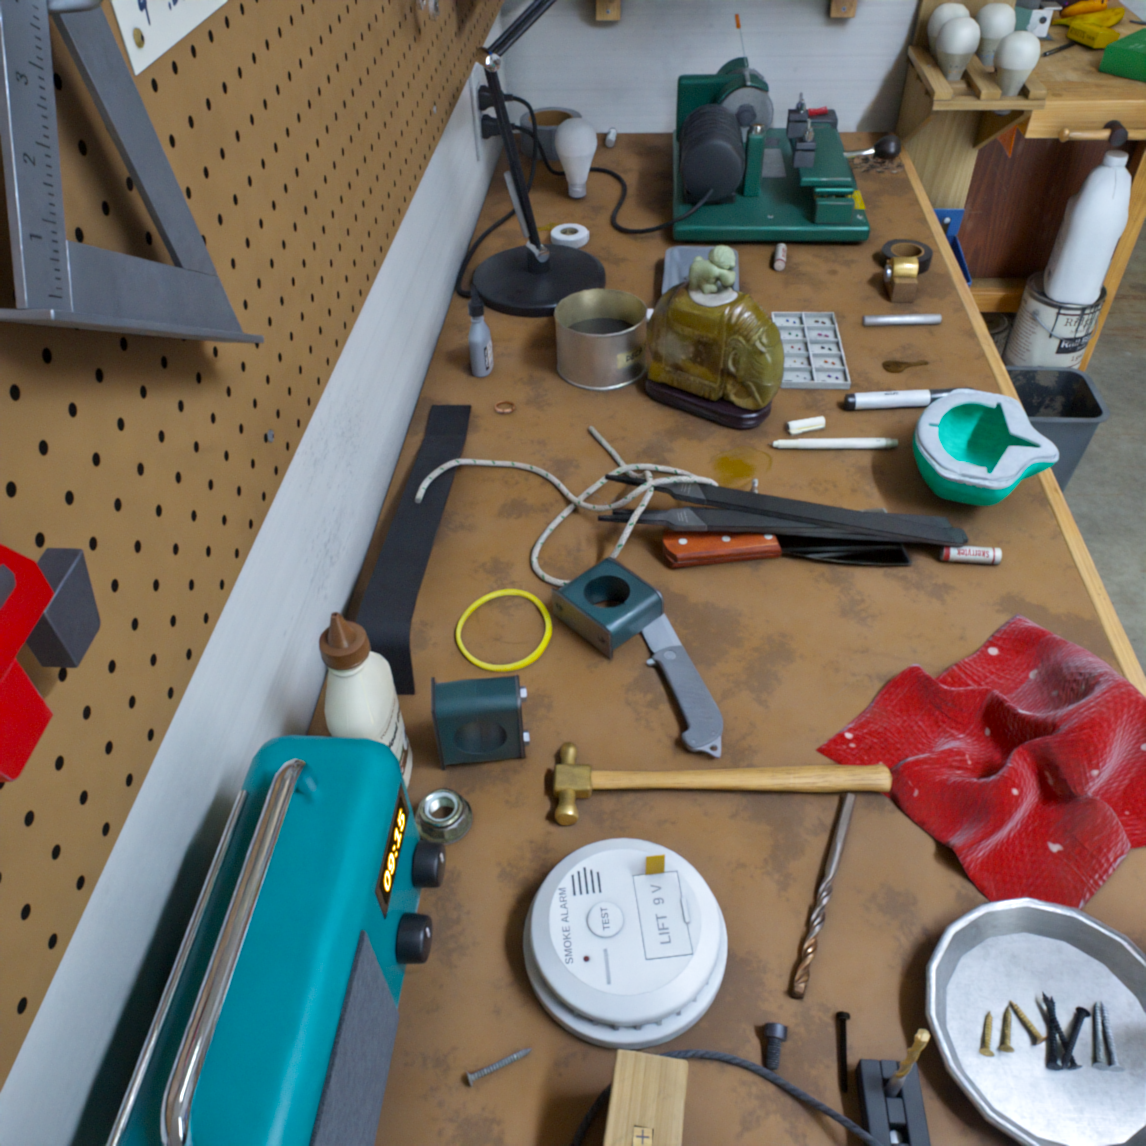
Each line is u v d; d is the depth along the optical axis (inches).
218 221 20.36
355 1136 18.47
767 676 29.94
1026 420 35.13
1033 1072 21.41
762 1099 21.31
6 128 12.36
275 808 18.42
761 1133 20.83
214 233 20.19
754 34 60.36
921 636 30.95
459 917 24.55
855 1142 20.66
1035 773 25.92
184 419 19.11
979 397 36.31
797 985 22.75
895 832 25.95
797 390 41.16
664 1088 19.22
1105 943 23.01
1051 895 24.40
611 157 60.15
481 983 23.33
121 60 14.83
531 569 33.67
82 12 13.81
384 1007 20.35
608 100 63.69
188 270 17.14
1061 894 24.40
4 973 14.12
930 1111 21.05
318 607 29.79
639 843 24.47
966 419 37.19
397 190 34.32
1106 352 107.04
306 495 28.47
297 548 27.86
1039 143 84.11
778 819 26.33
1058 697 27.69
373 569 33.89
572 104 64.02
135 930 19.45
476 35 48.17
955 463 33.48
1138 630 77.53
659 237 51.98
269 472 23.46
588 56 61.90
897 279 45.75
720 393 39.23
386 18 32.35
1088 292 81.56
